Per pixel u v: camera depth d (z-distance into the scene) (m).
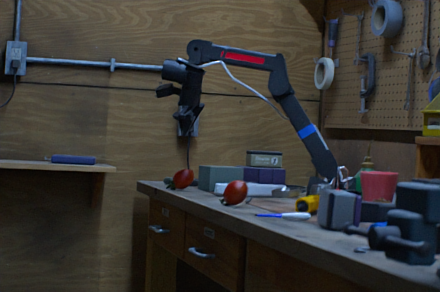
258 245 1.852
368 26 2.765
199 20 3.063
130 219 3.011
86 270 2.969
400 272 1.194
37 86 2.901
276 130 3.163
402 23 2.544
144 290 3.032
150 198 2.826
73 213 2.950
